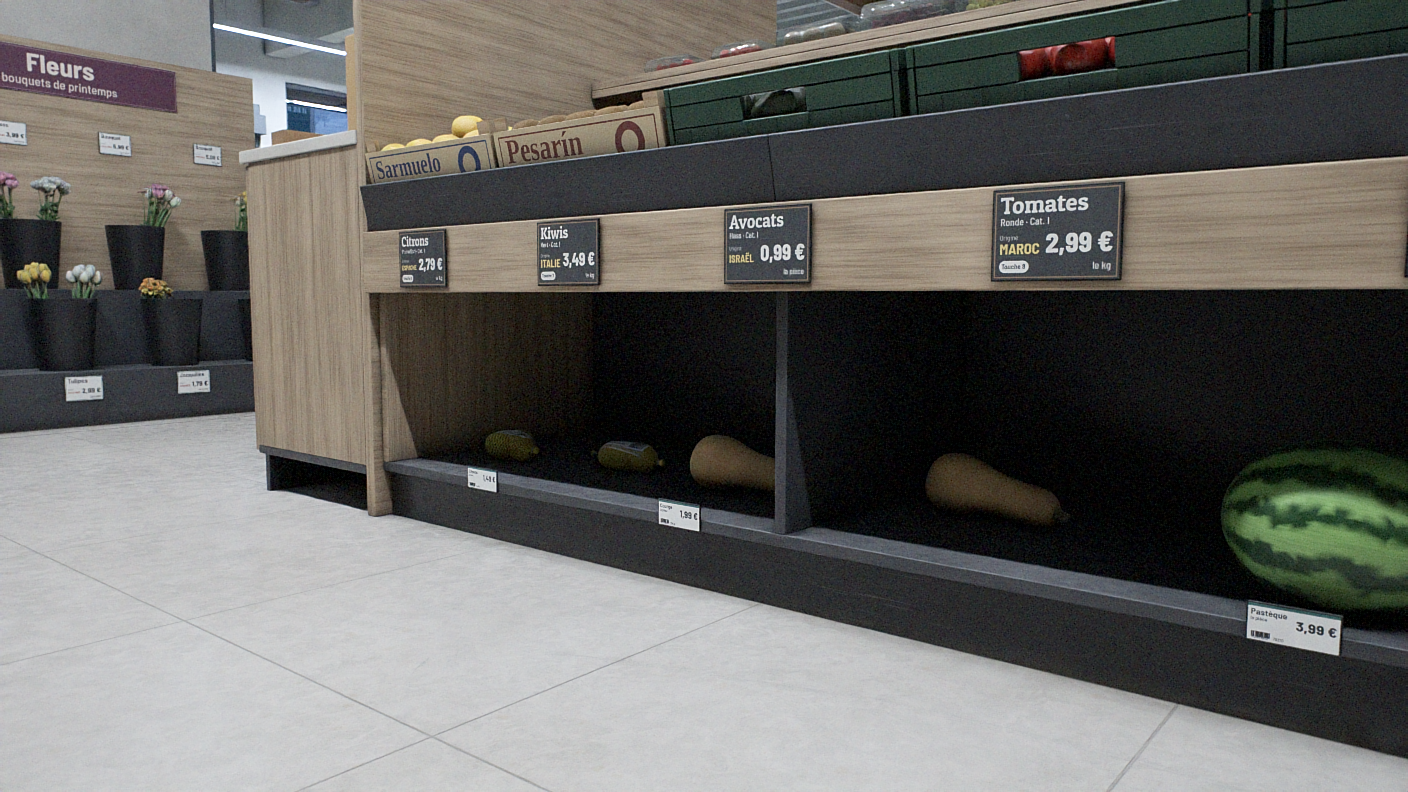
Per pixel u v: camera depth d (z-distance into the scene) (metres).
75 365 3.606
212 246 4.313
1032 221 1.148
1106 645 1.189
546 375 2.427
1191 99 1.039
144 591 1.567
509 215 1.762
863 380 1.607
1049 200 1.134
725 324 2.269
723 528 1.527
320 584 1.609
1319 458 1.073
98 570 1.687
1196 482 1.659
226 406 3.972
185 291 4.128
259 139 10.861
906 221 1.257
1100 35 1.095
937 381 1.820
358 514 2.132
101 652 1.297
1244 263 1.019
